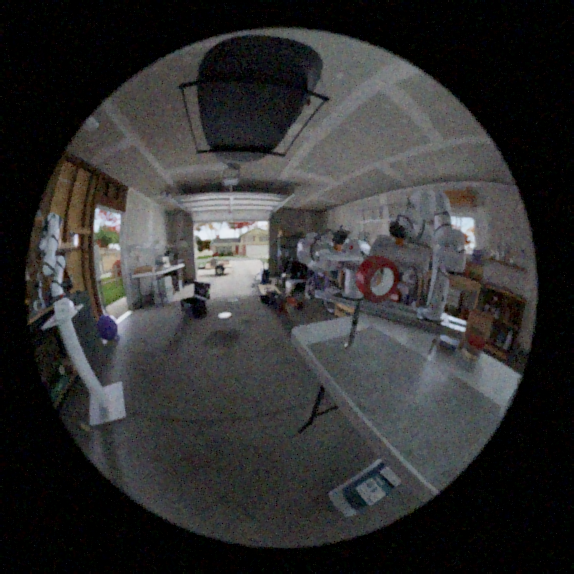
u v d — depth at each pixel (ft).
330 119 3.258
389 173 6.173
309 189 11.167
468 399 0.314
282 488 1.020
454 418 0.283
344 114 2.810
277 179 9.419
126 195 5.458
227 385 3.468
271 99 1.558
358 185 9.056
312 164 7.106
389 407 0.660
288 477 1.249
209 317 7.624
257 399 3.113
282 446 1.920
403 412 0.578
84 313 2.285
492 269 2.365
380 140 3.670
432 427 0.350
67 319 0.745
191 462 1.218
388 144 3.718
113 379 2.231
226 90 1.110
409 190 6.951
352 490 0.578
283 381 3.744
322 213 18.404
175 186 7.994
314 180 9.341
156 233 10.948
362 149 4.766
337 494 0.670
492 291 2.136
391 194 8.565
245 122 2.283
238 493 0.834
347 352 1.345
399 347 1.283
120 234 5.983
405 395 0.705
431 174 4.243
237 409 2.762
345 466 1.314
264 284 14.385
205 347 5.055
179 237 14.673
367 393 0.832
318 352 1.383
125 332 4.871
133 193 6.092
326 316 7.940
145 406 2.040
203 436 1.894
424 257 0.950
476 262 3.325
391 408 0.647
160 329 5.831
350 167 6.777
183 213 14.150
